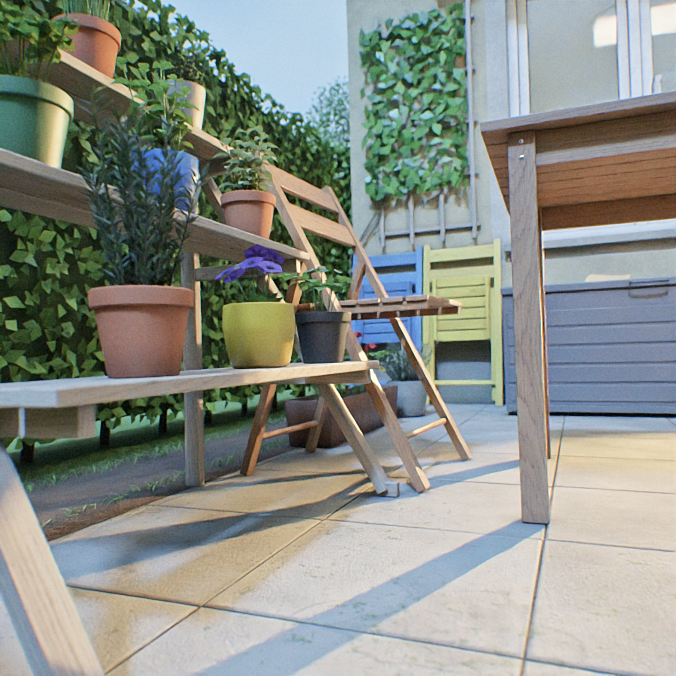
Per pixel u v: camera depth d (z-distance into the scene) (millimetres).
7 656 656
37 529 566
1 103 708
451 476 1486
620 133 1044
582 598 758
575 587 792
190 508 1261
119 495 1358
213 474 1599
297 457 1817
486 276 3271
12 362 1612
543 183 1449
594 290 2617
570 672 591
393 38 3598
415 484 1330
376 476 1299
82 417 547
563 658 615
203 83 2411
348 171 3896
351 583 824
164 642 675
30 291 1673
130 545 1023
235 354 930
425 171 3437
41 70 979
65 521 1176
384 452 1859
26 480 1564
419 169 3460
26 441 1615
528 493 1079
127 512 1242
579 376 2632
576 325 2642
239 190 1222
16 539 544
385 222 3608
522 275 1085
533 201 1080
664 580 810
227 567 902
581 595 767
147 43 2073
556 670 595
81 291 1843
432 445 1965
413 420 2669
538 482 1073
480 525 1077
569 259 3213
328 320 1154
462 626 690
